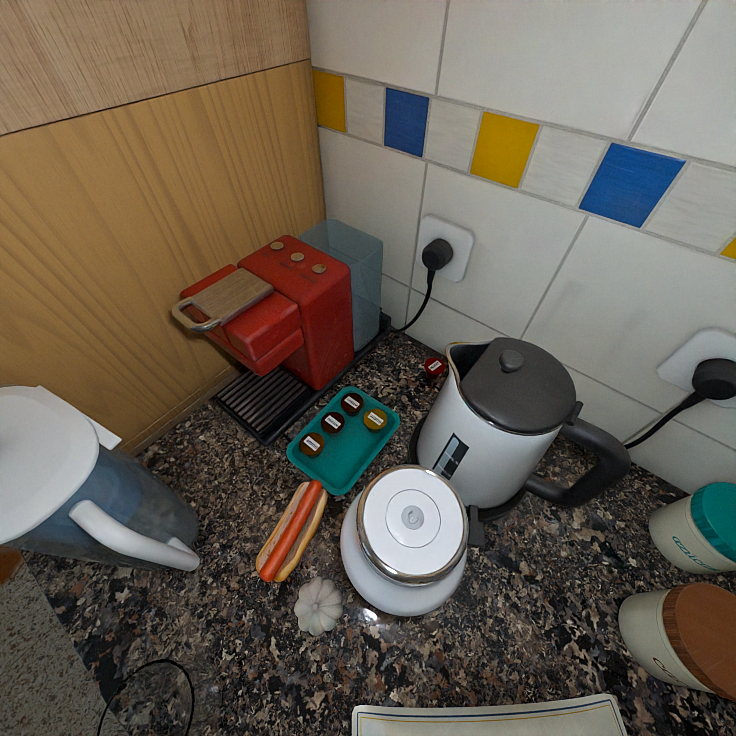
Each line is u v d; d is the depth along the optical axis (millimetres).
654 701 359
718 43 240
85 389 426
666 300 359
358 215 560
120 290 399
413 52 363
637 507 480
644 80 273
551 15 282
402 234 527
